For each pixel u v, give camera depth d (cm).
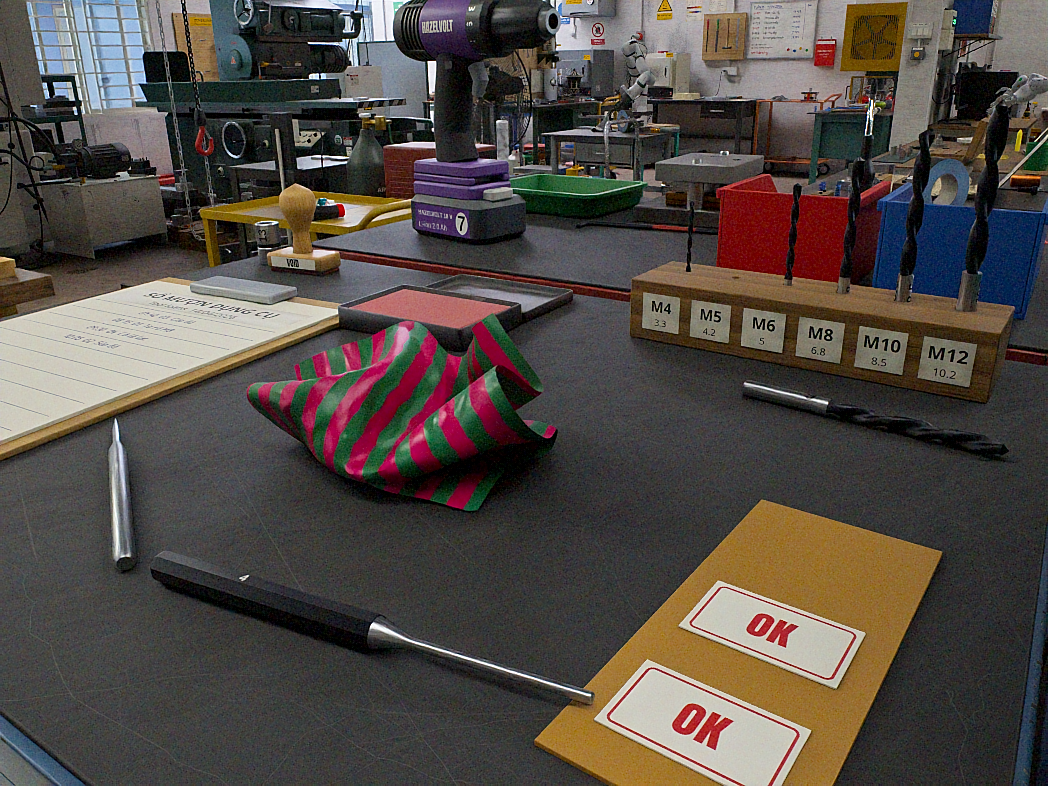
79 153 550.8
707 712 22.5
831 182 255.3
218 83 702.3
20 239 537.3
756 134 895.9
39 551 31.2
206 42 970.0
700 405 43.6
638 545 31.0
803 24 884.5
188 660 25.3
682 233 87.8
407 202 244.7
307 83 688.0
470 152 84.9
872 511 33.0
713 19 932.6
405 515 33.4
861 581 28.2
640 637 25.7
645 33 985.6
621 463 37.4
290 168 326.2
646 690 23.4
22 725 22.7
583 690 22.8
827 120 565.0
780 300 48.0
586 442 39.6
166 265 535.2
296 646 25.8
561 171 675.8
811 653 24.7
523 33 73.8
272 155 682.2
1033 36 775.5
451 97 82.9
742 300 49.3
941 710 22.8
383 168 325.4
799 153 931.0
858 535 31.0
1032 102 792.8
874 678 23.7
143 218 580.2
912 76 510.9
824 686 23.5
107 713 23.2
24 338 54.7
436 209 85.7
